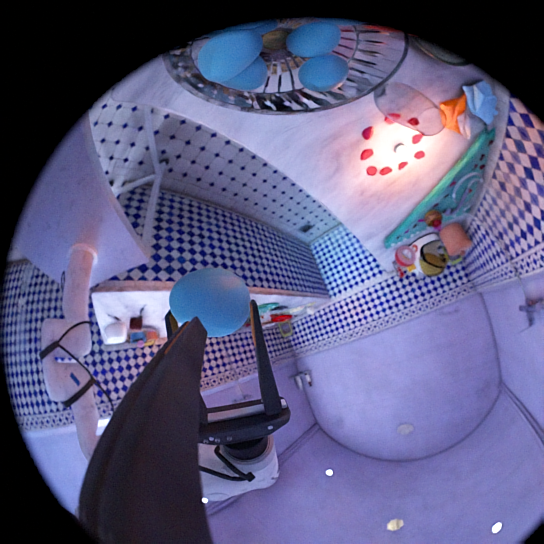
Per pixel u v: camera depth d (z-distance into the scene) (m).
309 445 2.025
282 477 1.501
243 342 1.883
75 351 0.201
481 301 1.264
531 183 0.158
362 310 1.923
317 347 2.259
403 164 0.403
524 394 0.666
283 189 1.230
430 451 1.544
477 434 1.175
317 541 0.826
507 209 0.389
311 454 1.912
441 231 0.983
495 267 0.758
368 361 1.947
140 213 0.614
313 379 2.354
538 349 0.490
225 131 0.209
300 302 1.771
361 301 1.920
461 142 0.266
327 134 0.284
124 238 0.329
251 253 1.284
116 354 0.850
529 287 0.492
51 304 0.394
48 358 0.106
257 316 0.141
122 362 0.875
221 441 0.165
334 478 1.630
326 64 0.056
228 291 0.125
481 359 1.284
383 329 1.820
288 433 1.929
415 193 0.574
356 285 1.935
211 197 1.035
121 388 0.808
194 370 0.072
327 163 0.380
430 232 1.004
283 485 1.416
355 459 1.943
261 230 1.494
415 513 0.863
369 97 0.175
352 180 0.465
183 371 0.062
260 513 1.045
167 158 0.566
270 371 0.163
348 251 1.946
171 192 0.803
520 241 0.405
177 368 0.059
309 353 2.327
